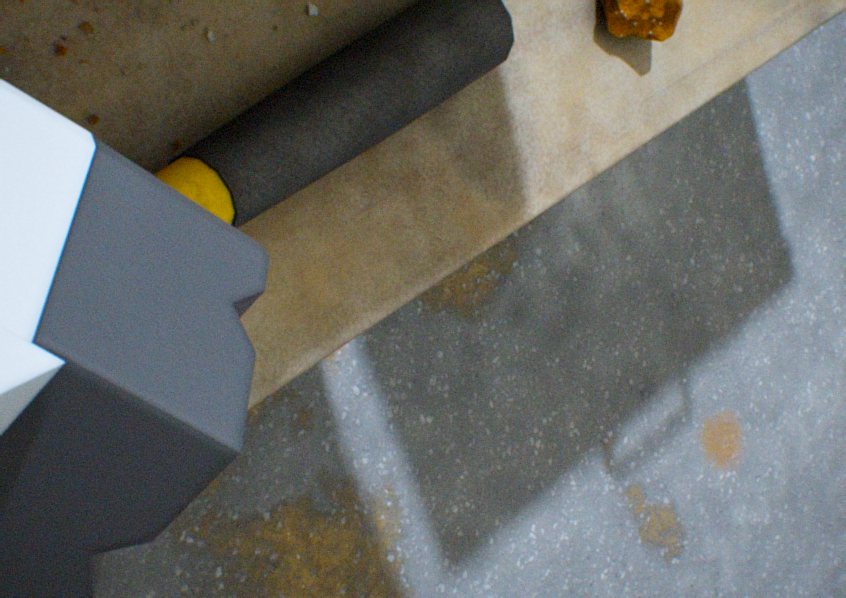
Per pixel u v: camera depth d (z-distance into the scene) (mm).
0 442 62
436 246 531
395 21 493
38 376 57
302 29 490
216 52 466
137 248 67
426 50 486
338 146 460
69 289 62
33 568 66
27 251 62
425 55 485
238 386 65
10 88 69
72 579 67
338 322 499
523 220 562
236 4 472
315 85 461
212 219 72
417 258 524
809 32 695
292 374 486
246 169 435
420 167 526
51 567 66
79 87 433
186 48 459
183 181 426
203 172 430
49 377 59
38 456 62
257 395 476
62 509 64
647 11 587
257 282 71
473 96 544
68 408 61
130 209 68
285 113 450
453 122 537
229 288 69
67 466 63
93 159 69
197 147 437
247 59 474
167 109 454
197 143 439
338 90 462
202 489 64
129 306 64
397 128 484
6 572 67
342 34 501
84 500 64
